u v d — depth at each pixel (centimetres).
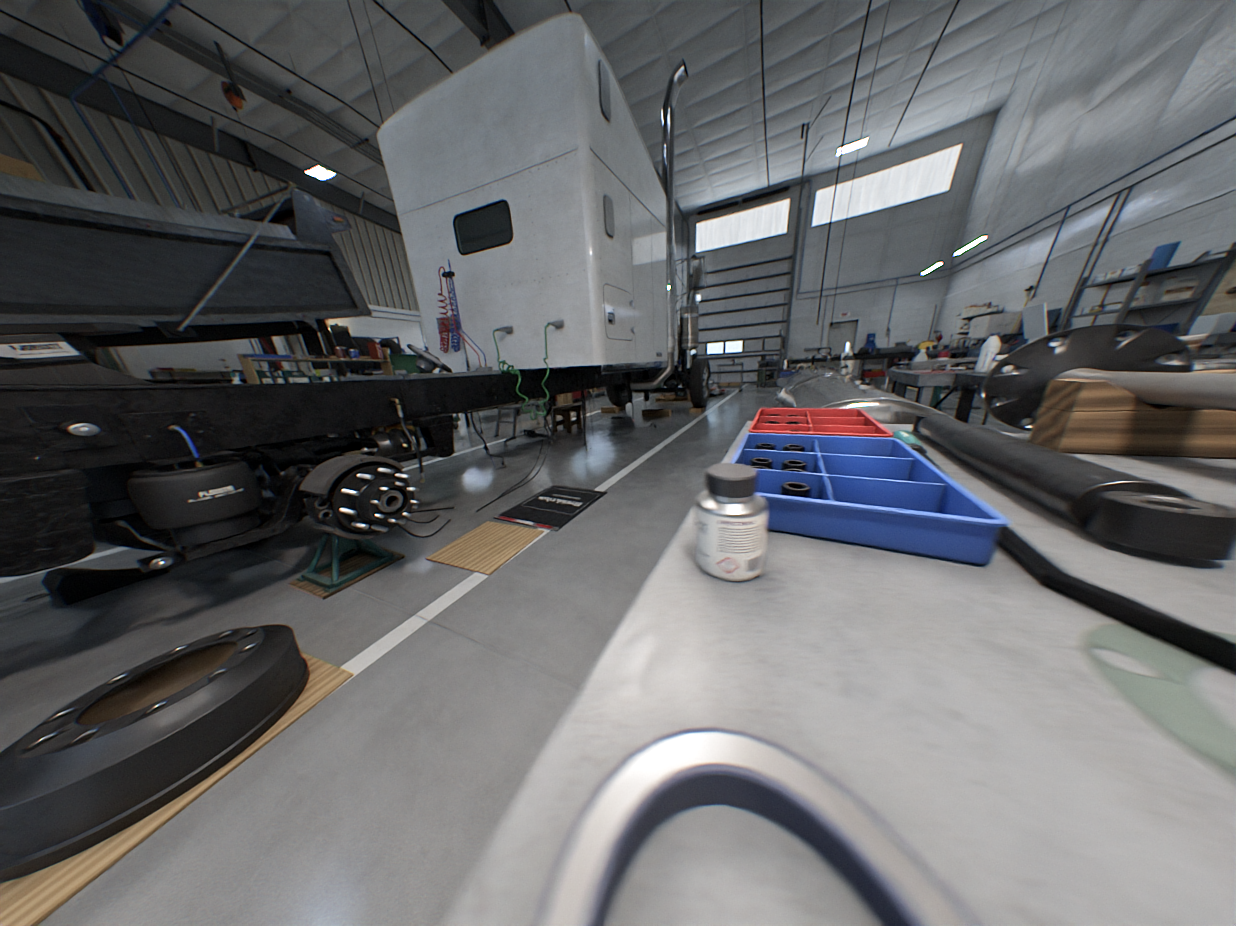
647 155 356.8
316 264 680.3
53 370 130.8
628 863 15.2
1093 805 18.0
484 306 341.4
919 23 760.4
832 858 15.2
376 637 150.8
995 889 15.3
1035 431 70.3
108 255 513.8
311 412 181.3
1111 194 616.6
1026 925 14.7
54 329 130.0
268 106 926.9
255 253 614.6
